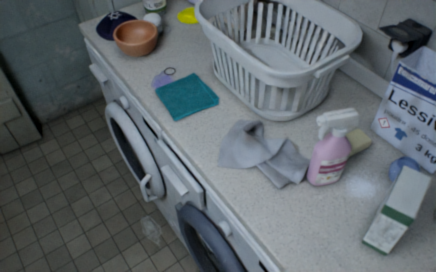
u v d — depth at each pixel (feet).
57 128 7.508
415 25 3.128
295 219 2.851
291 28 3.915
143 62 4.114
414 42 3.086
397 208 2.270
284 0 3.846
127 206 6.327
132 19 4.496
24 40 6.322
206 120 3.534
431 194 2.977
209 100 3.664
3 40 6.120
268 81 3.036
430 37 3.138
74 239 5.951
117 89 4.409
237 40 4.116
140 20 4.265
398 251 2.676
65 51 6.887
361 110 3.592
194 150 3.301
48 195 6.490
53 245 5.890
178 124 3.505
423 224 2.810
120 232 6.019
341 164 2.860
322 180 2.971
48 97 7.273
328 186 3.039
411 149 3.150
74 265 5.677
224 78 3.732
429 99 2.785
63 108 7.641
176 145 3.455
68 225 6.112
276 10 4.459
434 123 2.848
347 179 3.081
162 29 4.522
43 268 5.653
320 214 2.875
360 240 2.734
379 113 3.250
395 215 2.306
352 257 2.652
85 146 7.194
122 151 5.633
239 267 3.439
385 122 3.243
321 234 2.768
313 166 2.901
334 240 2.736
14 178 6.732
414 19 3.181
